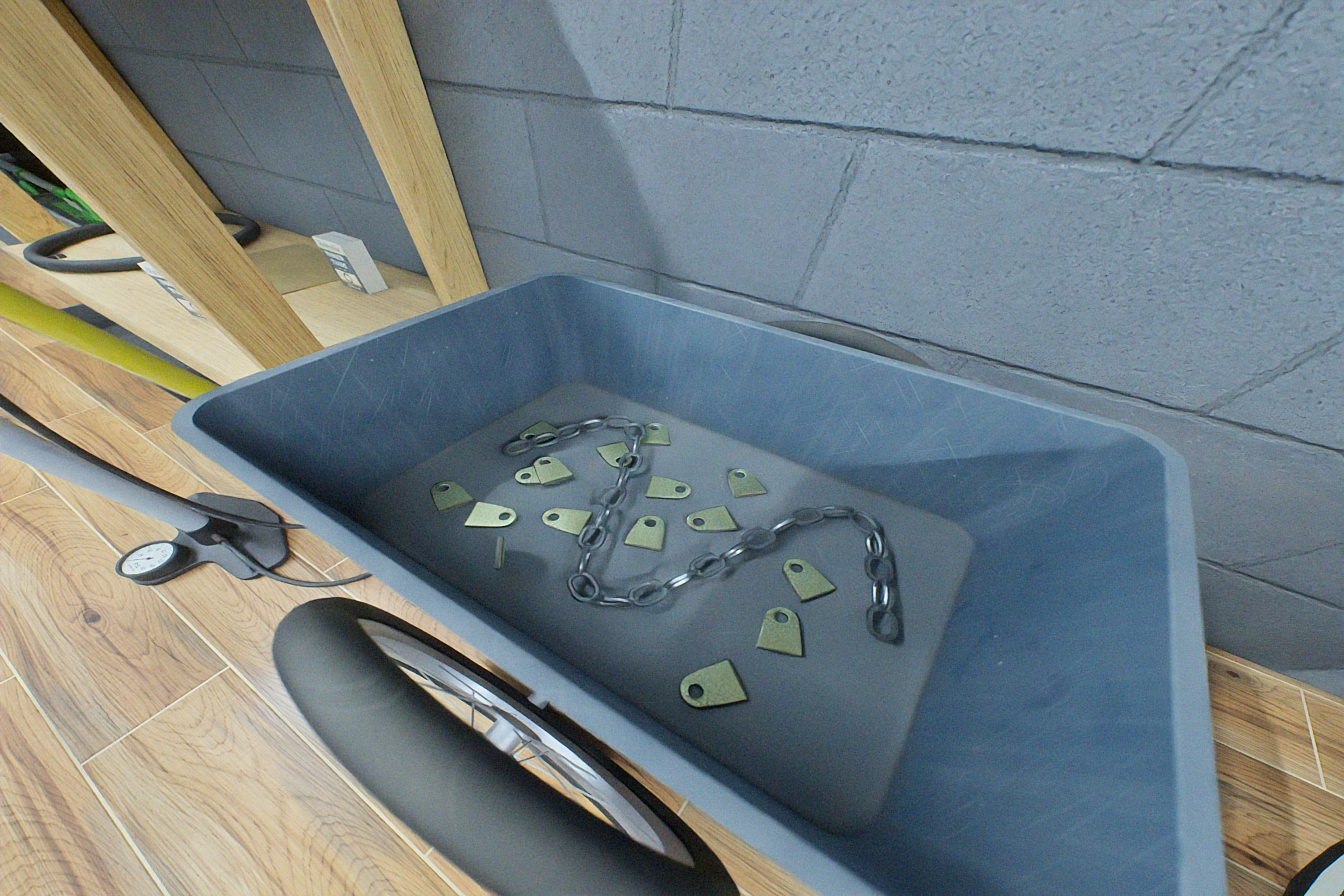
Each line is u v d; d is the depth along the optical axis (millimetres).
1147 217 330
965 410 389
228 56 720
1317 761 506
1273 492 423
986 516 453
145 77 897
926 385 391
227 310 548
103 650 550
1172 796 172
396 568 233
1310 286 314
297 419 392
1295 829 460
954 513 478
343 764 182
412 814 169
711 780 170
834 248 461
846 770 321
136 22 777
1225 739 518
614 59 433
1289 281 318
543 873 165
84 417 861
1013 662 296
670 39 398
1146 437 329
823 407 467
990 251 395
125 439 820
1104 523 318
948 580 437
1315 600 481
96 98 388
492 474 525
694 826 446
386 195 783
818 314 527
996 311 428
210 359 668
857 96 362
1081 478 368
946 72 327
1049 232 365
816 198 434
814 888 149
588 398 639
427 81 562
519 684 537
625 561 443
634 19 400
